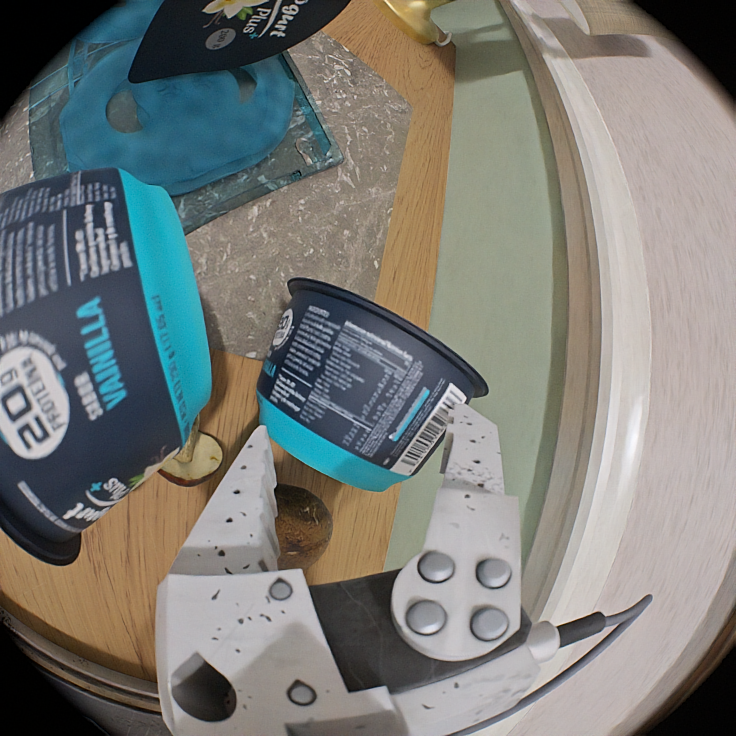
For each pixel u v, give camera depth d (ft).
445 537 0.175
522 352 0.738
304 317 0.391
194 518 0.451
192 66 0.292
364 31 0.621
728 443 0.350
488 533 0.176
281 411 0.382
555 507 0.579
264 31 0.290
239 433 0.518
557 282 0.702
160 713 0.192
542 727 0.357
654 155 0.501
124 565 0.342
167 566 0.403
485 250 0.853
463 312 0.867
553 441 0.648
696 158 0.391
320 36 0.512
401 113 0.773
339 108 0.605
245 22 0.243
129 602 0.331
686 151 0.413
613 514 0.493
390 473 0.398
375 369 0.359
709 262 0.417
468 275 0.877
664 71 0.348
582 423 0.569
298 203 0.565
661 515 0.435
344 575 0.719
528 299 0.749
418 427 0.387
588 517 0.490
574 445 0.581
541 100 0.748
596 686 0.344
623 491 0.494
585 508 0.499
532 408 0.697
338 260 0.652
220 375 0.489
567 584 0.474
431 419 0.394
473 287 0.860
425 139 0.871
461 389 0.407
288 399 0.378
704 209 0.409
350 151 0.647
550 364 0.687
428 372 0.370
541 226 0.747
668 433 0.469
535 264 0.748
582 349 0.608
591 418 0.538
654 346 0.521
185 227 0.414
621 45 0.457
